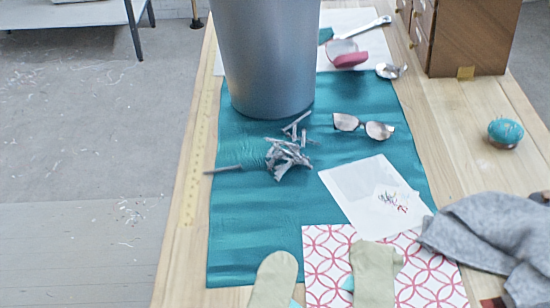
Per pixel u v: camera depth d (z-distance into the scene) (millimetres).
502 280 897
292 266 934
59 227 2313
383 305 863
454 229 949
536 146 1160
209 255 964
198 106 1330
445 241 934
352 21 1641
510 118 1237
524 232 913
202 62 1493
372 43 1531
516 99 1294
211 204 1062
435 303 865
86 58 3443
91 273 2115
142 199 2424
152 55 3437
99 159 2655
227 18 1120
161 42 3567
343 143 1192
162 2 3765
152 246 2209
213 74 1438
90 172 2583
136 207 2387
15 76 3307
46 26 3267
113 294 2034
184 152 1192
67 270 2131
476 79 1369
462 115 1254
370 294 872
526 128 1208
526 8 3724
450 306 860
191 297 897
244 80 1209
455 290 883
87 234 2275
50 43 3623
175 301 893
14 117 2967
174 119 2888
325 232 991
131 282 2073
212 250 972
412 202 1042
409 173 1108
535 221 919
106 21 3261
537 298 832
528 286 849
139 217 2339
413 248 954
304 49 1178
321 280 909
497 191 1005
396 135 1206
